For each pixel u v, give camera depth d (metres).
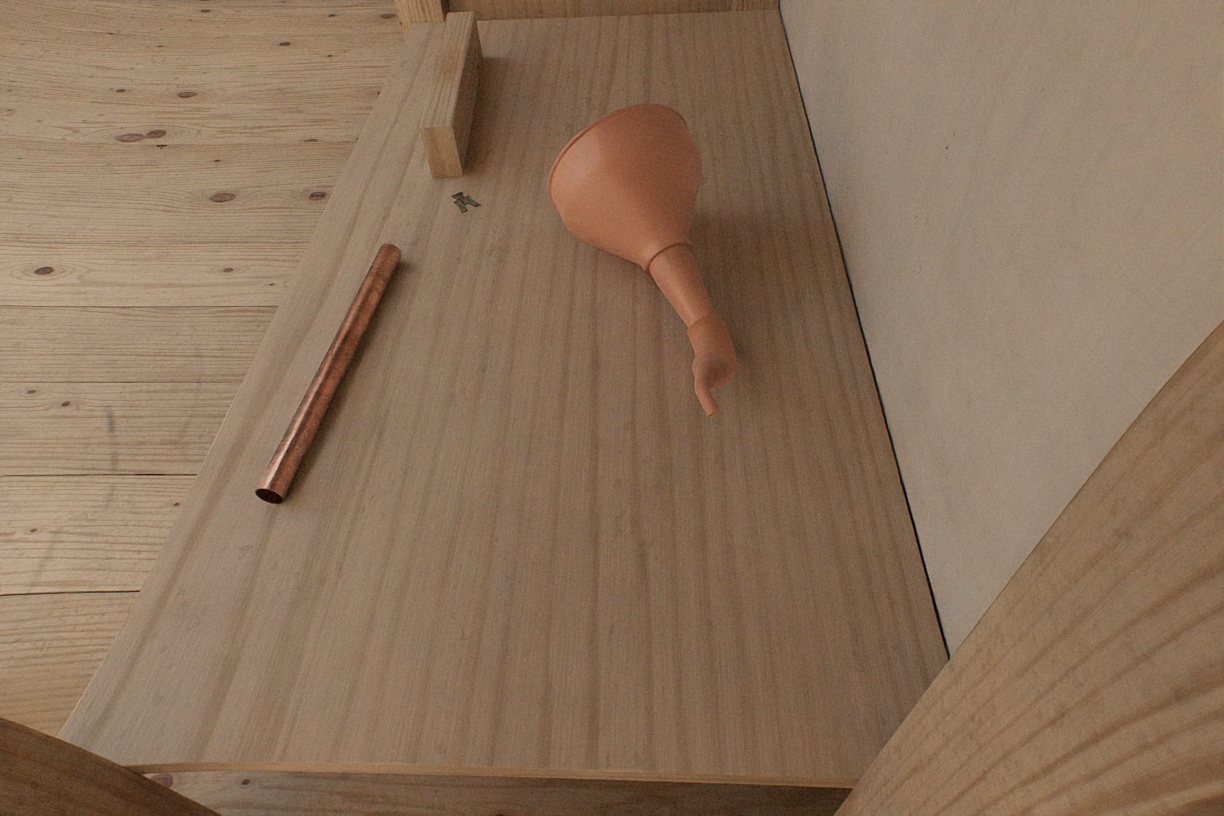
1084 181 0.334
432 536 0.558
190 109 1.404
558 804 0.605
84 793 0.438
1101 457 0.320
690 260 0.670
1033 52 0.381
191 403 0.916
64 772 0.424
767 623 0.500
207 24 1.645
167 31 1.625
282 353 0.695
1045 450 0.364
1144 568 0.184
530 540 0.551
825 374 0.643
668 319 0.698
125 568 0.771
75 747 0.429
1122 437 0.191
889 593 0.510
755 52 1.036
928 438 0.518
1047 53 0.368
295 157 1.279
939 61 0.500
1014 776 0.250
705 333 0.636
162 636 0.518
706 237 0.776
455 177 0.874
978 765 0.275
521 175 0.869
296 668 0.498
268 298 1.039
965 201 0.457
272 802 0.619
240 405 0.655
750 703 0.467
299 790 0.623
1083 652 0.209
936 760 0.315
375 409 0.644
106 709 0.489
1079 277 0.336
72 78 1.487
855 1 0.707
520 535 0.554
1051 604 0.224
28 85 1.464
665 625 0.503
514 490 0.581
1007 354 0.403
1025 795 0.243
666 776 0.450
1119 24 0.319
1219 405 0.162
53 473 0.857
